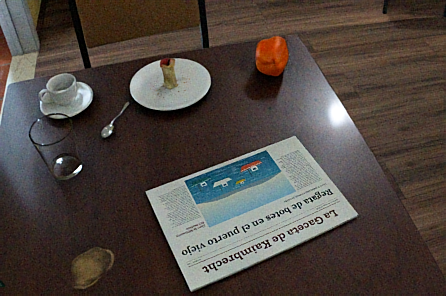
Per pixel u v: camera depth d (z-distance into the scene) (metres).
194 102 0.896
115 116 0.900
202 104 0.917
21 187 0.774
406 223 0.700
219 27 2.508
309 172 0.775
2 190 0.770
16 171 0.801
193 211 0.724
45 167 0.807
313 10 2.623
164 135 0.858
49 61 2.339
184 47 2.378
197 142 0.843
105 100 0.936
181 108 0.888
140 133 0.863
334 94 0.929
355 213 0.712
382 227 0.697
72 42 2.460
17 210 0.738
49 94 0.890
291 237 0.686
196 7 1.358
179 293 0.631
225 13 2.617
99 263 0.667
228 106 0.911
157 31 1.363
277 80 0.966
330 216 0.710
